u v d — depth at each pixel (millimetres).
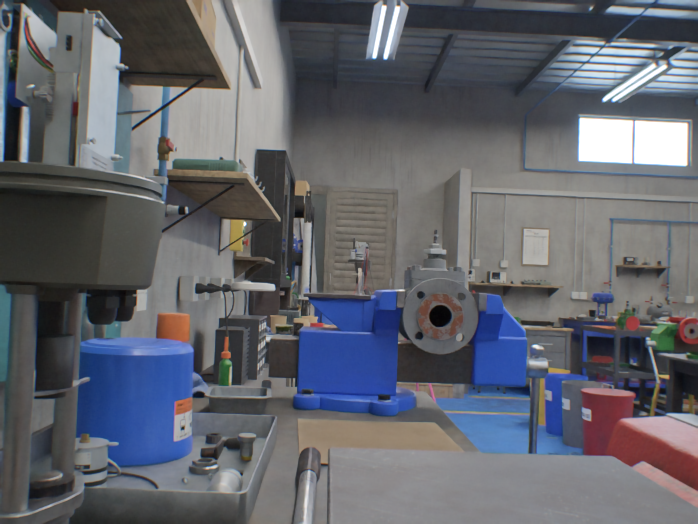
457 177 7496
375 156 8355
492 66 7650
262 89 4662
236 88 3458
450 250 7755
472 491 233
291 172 5002
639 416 5617
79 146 565
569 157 8419
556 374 5839
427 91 8335
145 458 980
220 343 2359
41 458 977
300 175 8323
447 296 1512
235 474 827
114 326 1502
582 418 4851
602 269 8380
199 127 2559
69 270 536
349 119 8363
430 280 1515
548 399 5617
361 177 8342
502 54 7296
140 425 980
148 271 591
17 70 568
